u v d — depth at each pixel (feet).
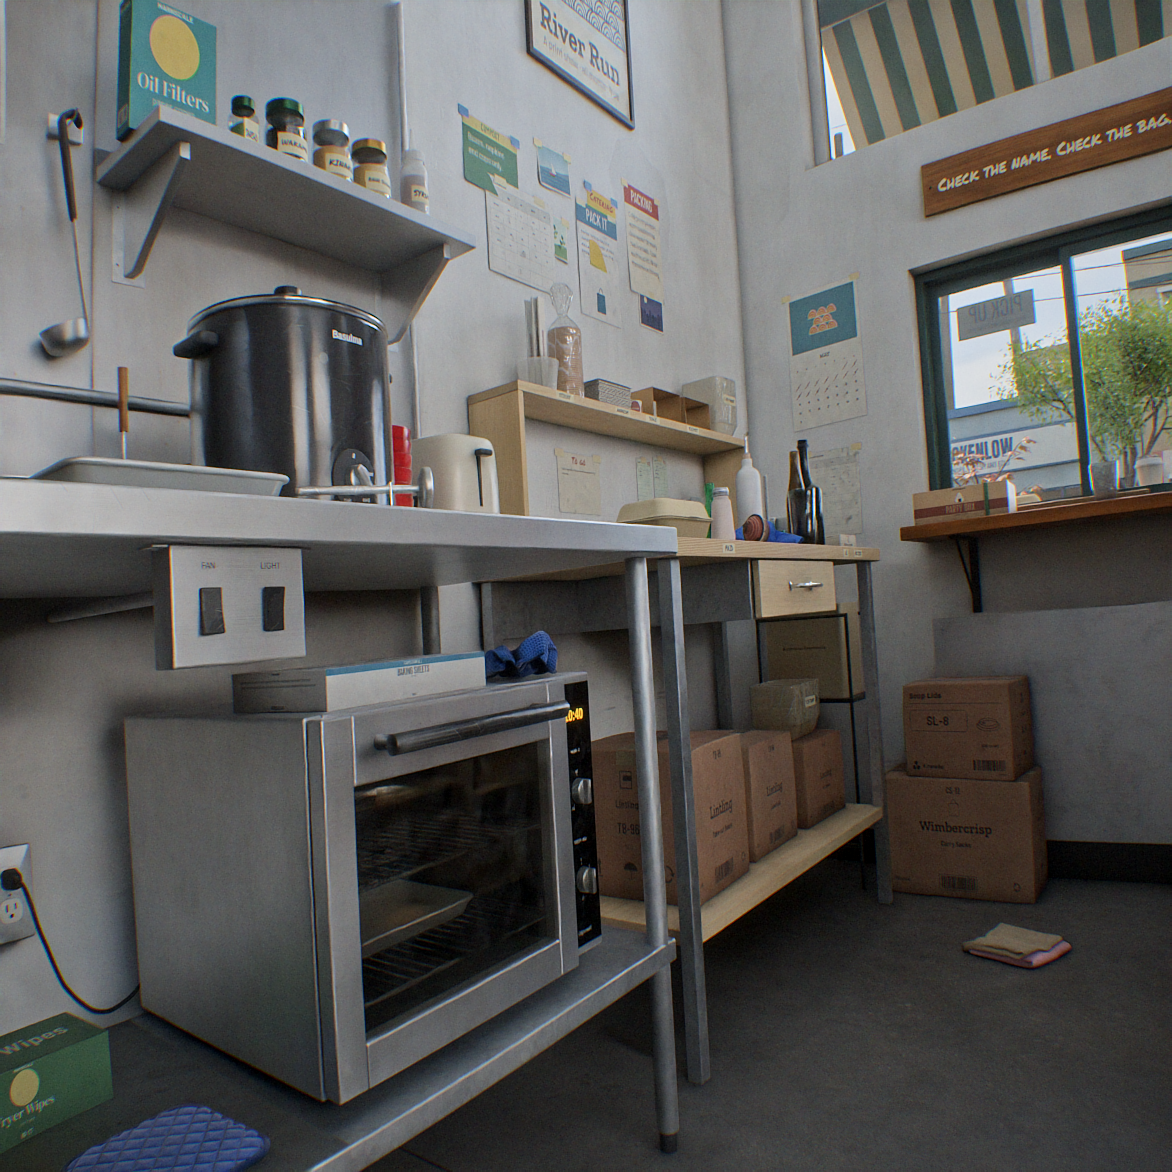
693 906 5.657
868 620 8.767
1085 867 8.647
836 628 9.346
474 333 7.076
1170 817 8.165
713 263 10.579
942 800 8.716
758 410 10.959
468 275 7.066
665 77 9.930
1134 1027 5.582
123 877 4.574
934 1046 5.771
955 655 9.491
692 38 10.544
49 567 3.053
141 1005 4.586
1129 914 7.559
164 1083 3.680
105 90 4.712
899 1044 5.862
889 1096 5.233
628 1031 6.444
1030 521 8.134
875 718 8.727
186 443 5.022
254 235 5.472
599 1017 6.714
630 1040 6.302
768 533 7.012
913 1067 5.537
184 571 2.731
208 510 2.727
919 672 9.737
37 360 4.365
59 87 4.497
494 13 7.550
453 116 7.048
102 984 4.427
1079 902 8.054
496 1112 5.481
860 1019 6.294
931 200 9.570
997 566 9.221
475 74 7.298
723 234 10.849
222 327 3.734
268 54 5.623
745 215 11.067
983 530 8.412
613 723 8.271
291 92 5.759
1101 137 8.455
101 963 4.434
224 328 3.730
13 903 3.963
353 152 5.623
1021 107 8.990
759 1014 6.534
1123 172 8.380
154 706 4.788
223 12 5.356
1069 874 8.744
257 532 2.860
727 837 6.601
